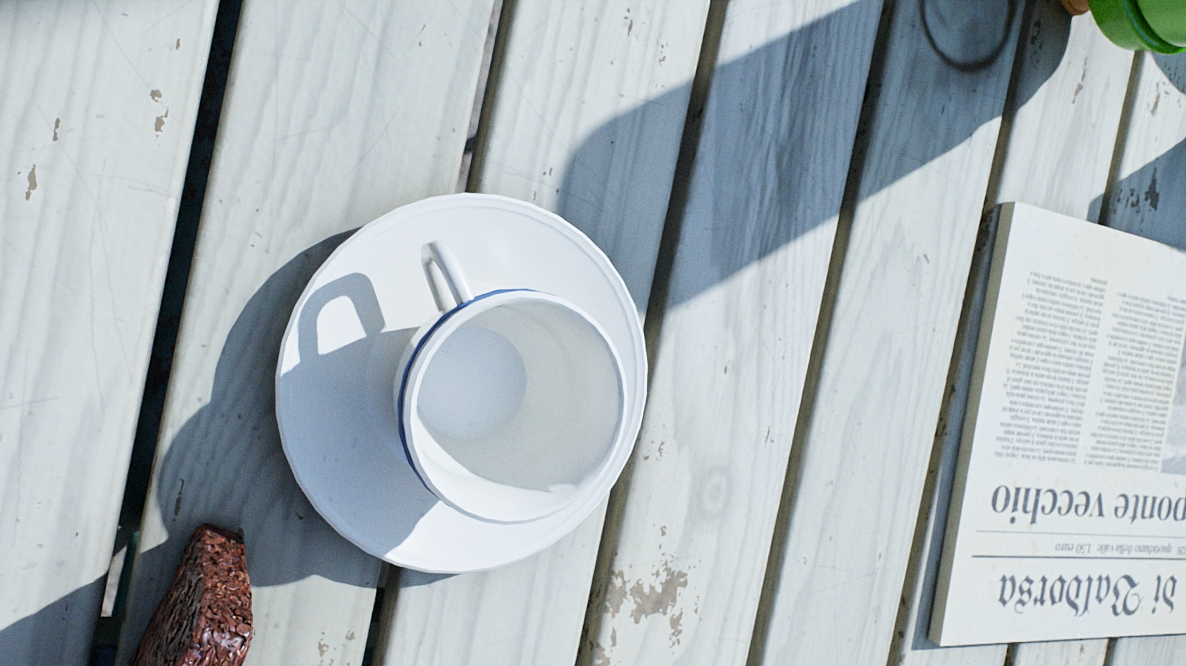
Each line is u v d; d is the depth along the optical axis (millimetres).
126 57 226
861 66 332
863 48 331
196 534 237
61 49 219
